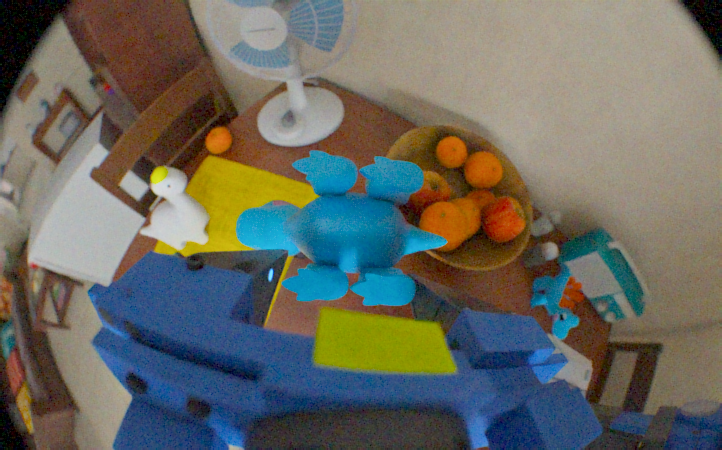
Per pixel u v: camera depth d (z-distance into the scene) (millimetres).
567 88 246
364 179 458
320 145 470
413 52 365
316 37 240
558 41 188
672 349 316
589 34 140
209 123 491
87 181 461
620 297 342
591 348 417
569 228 488
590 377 394
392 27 329
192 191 411
